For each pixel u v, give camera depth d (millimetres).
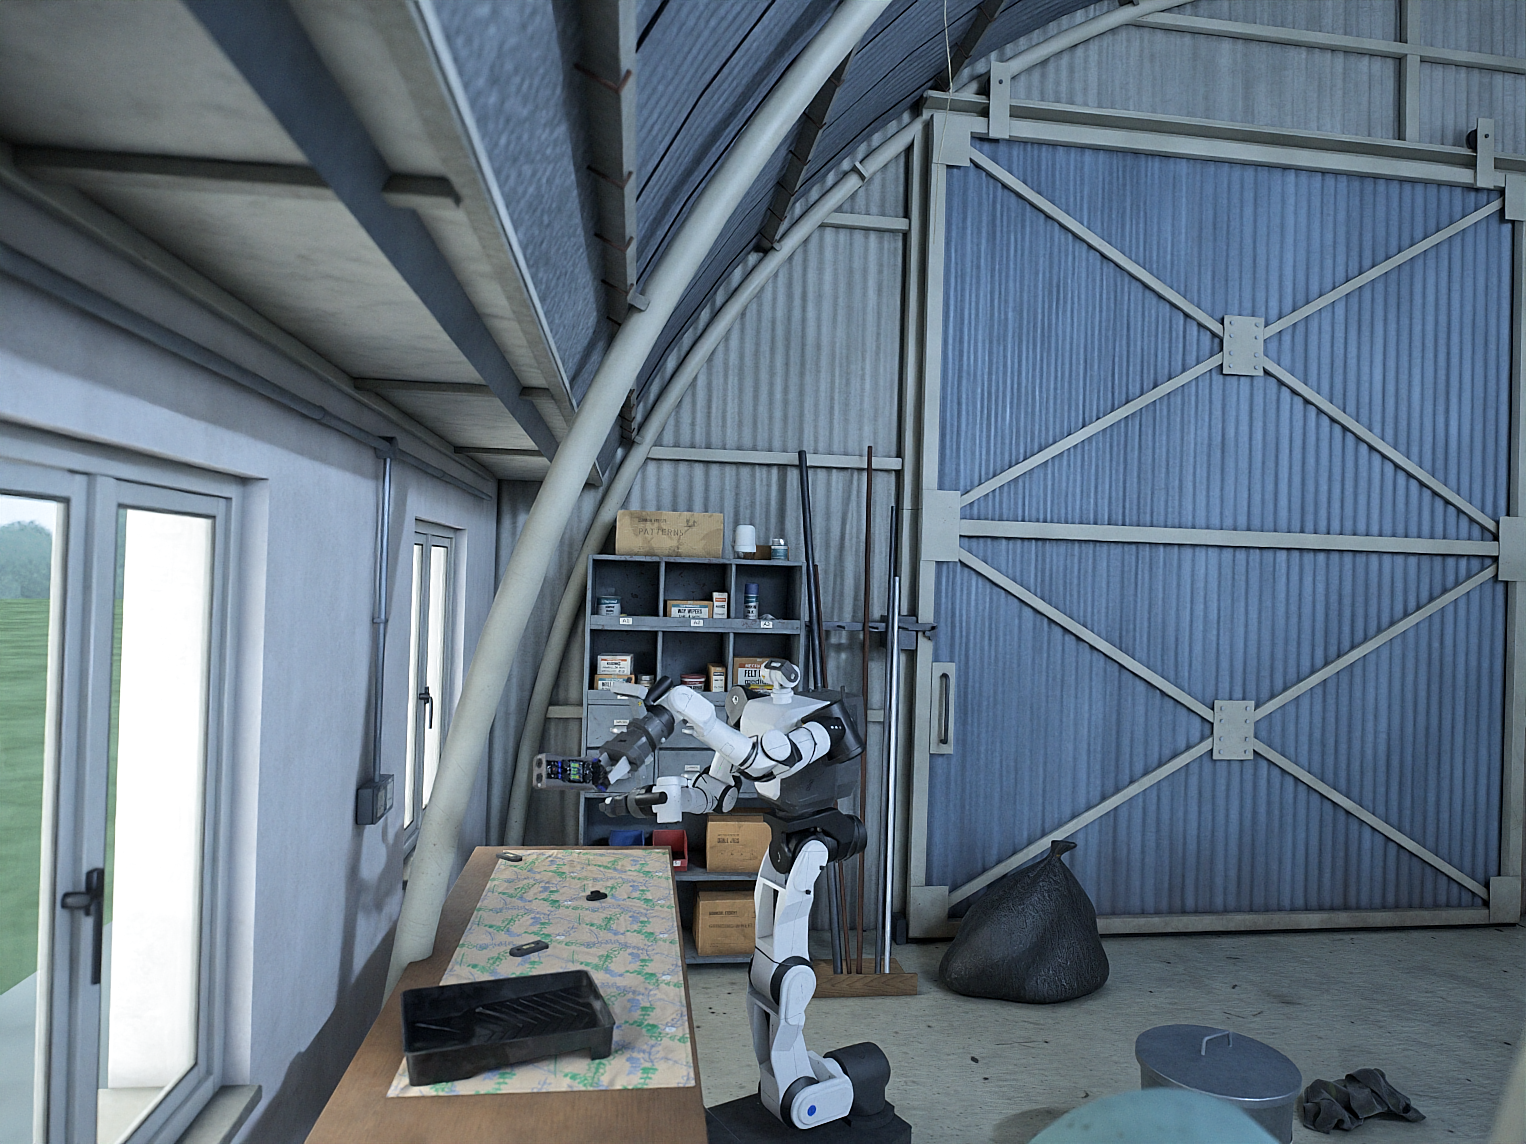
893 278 4911
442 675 3754
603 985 2087
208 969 1705
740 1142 2667
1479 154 5107
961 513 4787
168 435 1383
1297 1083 2458
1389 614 5100
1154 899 4914
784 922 2682
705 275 4003
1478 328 5200
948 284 4793
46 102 893
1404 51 5238
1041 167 4860
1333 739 5051
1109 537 4830
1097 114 4831
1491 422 5199
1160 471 4938
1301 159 4989
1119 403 4912
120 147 989
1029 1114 3201
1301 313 5014
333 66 816
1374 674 5086
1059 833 4814
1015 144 4838
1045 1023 3874
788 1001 2636
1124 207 4924
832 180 4870
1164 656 4944
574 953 2256
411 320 1664
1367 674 5097
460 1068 1674
